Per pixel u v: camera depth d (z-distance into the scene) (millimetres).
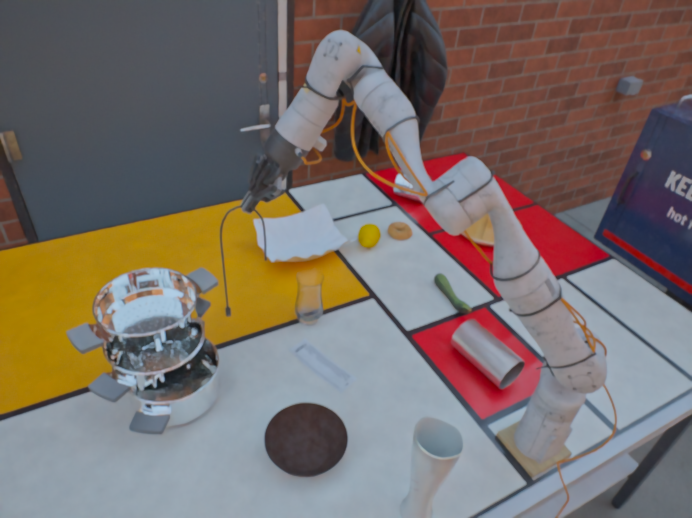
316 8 1968
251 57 1958
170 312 1200
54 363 1283
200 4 1767
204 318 1437
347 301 1532
